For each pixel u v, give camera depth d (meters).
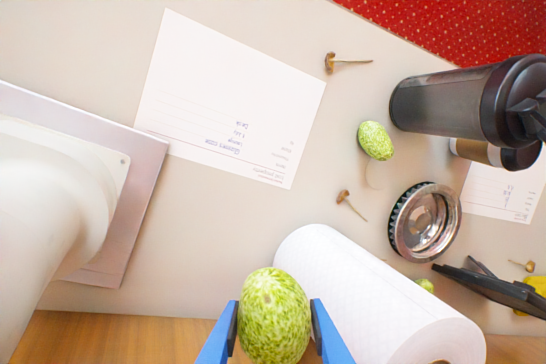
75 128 0.330
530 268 0.665
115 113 0.350
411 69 0.461
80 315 0.380
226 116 0.390
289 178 0.437
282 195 0.441
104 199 0.286
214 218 0.416
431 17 1.478
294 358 0.151
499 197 0.588
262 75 0.392
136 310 0.411
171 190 0.389
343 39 0.416
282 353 0.144
